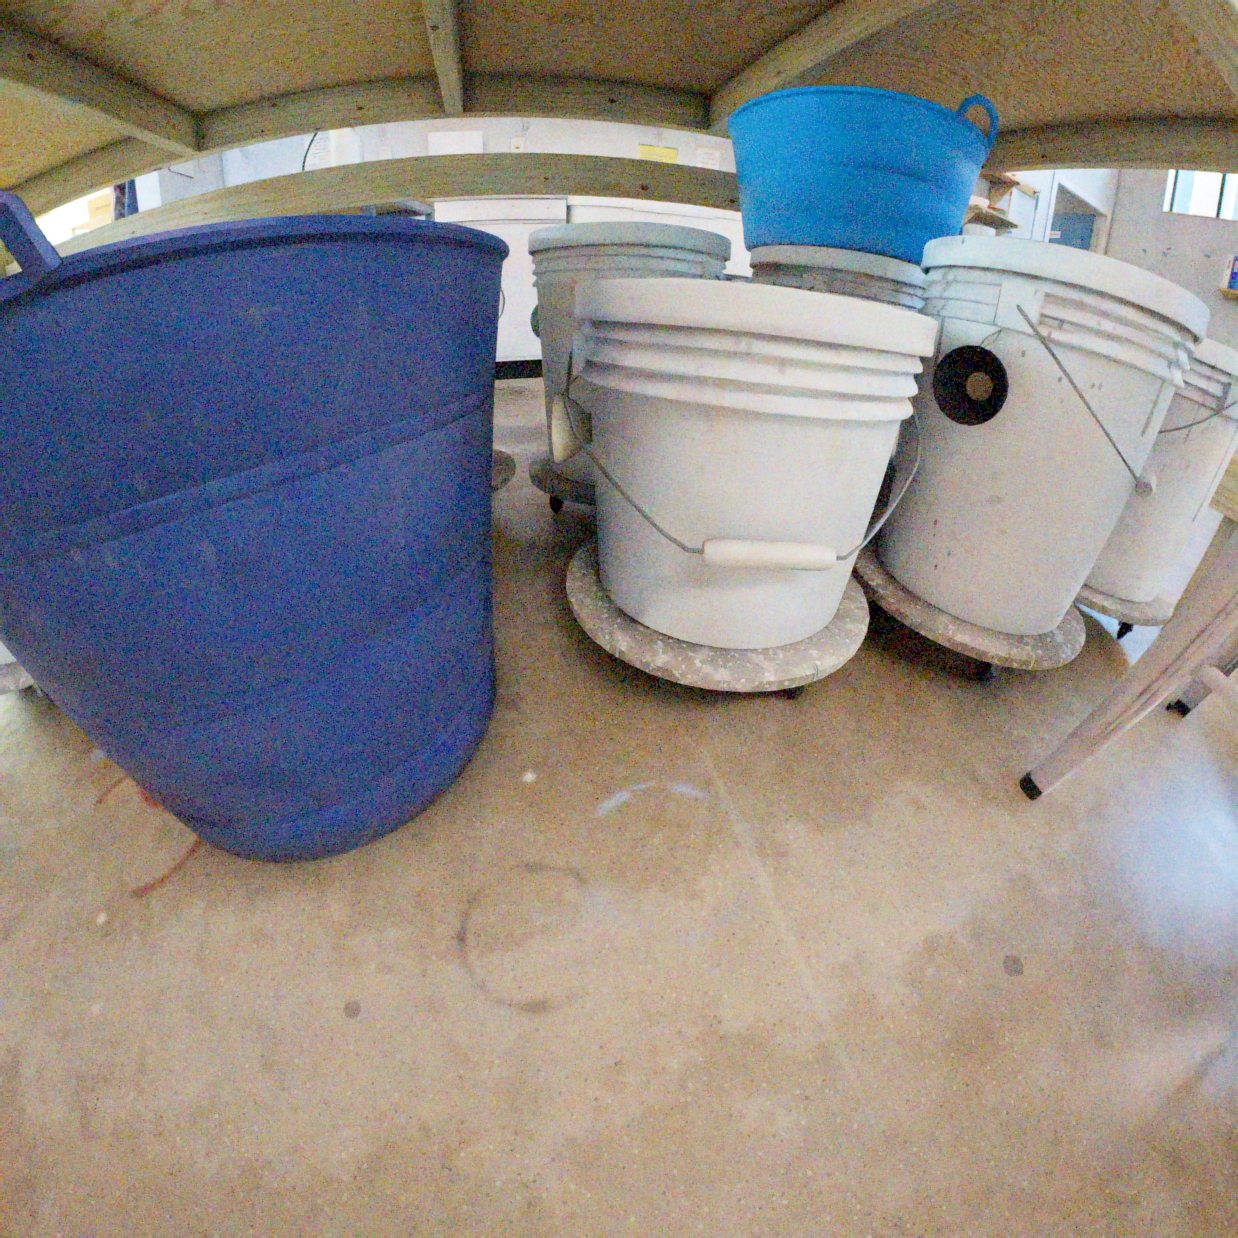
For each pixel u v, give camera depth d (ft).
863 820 1.223
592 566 1.767
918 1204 0.463
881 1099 0.649
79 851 0.910
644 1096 0.697
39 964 0.621
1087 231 9.483
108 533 0.449
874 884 1.062
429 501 0.849
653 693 1.647
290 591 0.669
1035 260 0.894
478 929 0.975
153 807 1.094
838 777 1.351
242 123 2.011
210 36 1.145
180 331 0.393
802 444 1.016
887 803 1.264
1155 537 1.510
